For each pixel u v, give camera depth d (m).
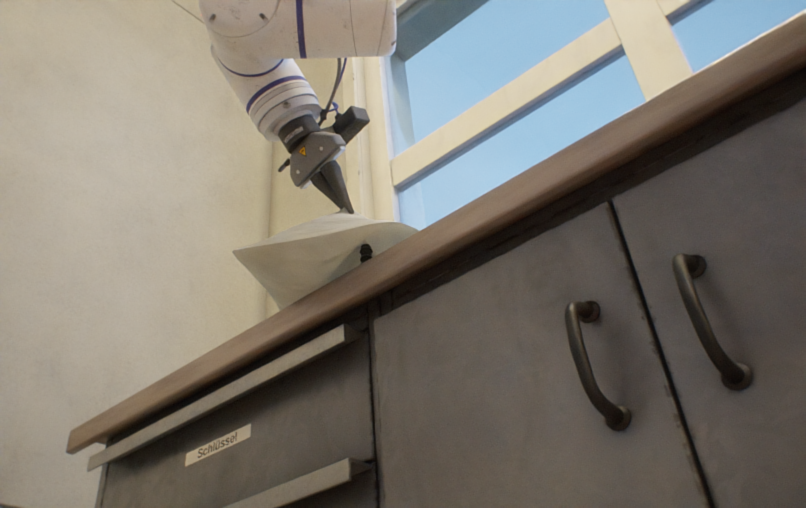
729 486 0.499
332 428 0.813
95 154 1.974
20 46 1.954
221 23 0.917
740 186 0.590
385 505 0.692
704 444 0.522
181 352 1.880
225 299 2.086
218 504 0.890
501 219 0.717
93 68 2.121
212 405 0.929
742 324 0.541
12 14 1.985
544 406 0.623
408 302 0.793
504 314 0.696
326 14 0.944
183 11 2.590
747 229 0.570
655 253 0.616
